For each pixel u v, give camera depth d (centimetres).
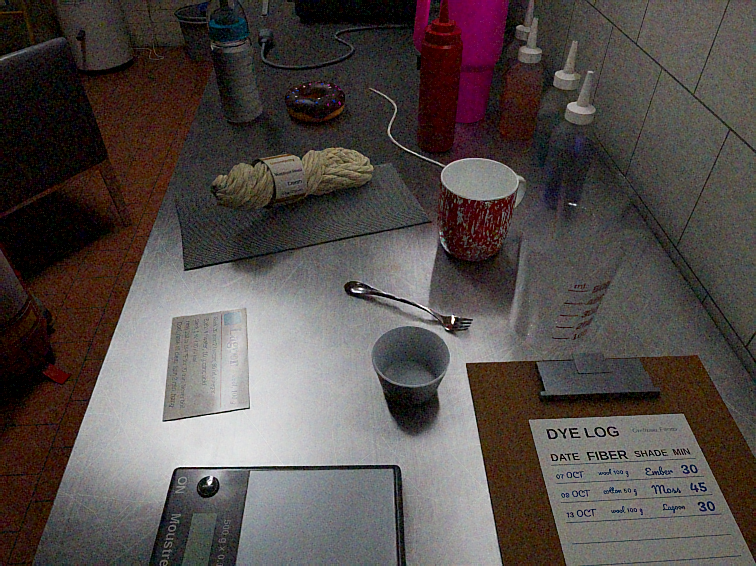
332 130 86.8
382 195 73.3
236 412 49.0
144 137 269.1
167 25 350.5
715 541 40.3
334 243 66.3
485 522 41.9
